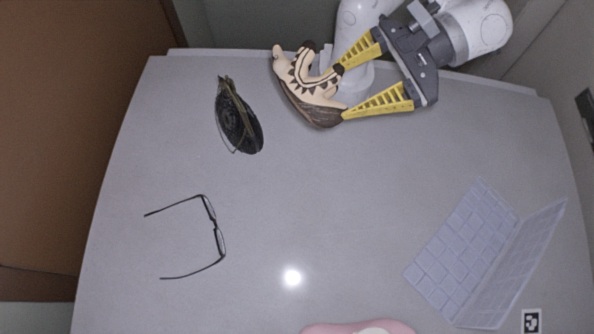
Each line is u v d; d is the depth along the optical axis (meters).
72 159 0.606
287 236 0.554
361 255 0.539
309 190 0.590
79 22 0.553
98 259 0.526
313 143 0.631
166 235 0.551
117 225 0.556
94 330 0.469
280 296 0.509
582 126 0.789
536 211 0.567
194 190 0.589
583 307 0.470
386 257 0.537
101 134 0.713
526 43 1.064
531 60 1.068
